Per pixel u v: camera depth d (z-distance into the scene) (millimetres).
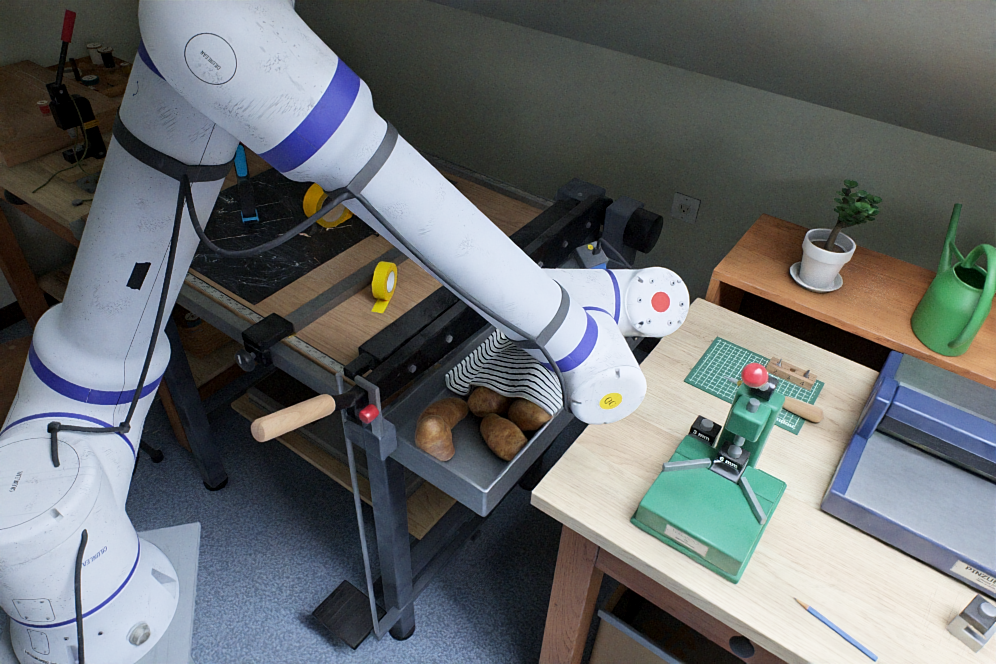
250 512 1958
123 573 857
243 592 1777
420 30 2408
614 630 1263
